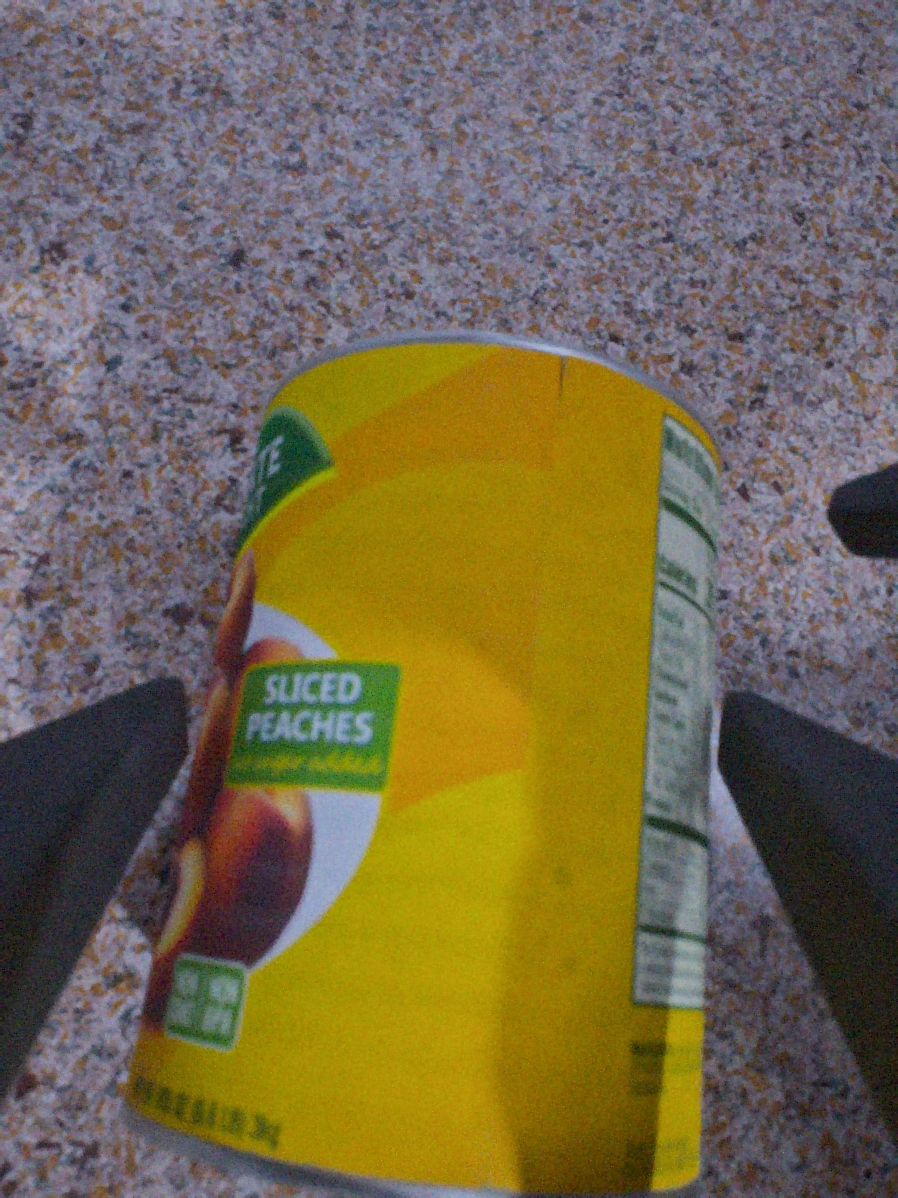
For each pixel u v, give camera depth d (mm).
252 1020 110
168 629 190
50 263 210
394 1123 103
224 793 126
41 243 211
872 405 234
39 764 106
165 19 235
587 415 132
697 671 136
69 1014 167
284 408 147
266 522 140
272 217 222
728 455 223
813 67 265
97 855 102
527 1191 102
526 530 125
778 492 222
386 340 137
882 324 242
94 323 207
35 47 226
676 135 250
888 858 90
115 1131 163
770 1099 181
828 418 230
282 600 131
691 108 253
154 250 215
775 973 189
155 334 209
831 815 99
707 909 190
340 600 125
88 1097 164
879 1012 83
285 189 225
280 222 222
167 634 190
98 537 193
